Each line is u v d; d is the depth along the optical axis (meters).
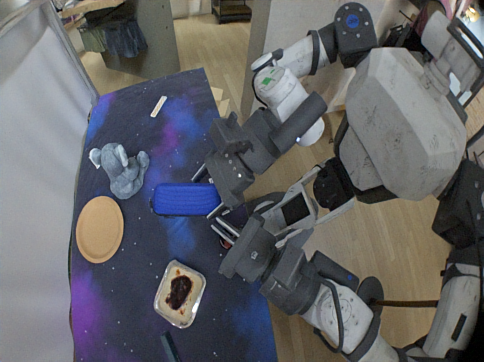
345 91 1.432
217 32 2.769
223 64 2.251
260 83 0.302
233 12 2.856
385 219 1.030
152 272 0.492
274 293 0.206
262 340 0.359
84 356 0.353
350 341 0.107
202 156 0.667
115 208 0.586
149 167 0.671
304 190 0.539
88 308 0.438
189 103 0.808
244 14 2.845
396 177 0.176
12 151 0.356
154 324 0.415
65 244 0.530
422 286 0.565
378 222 1.041
